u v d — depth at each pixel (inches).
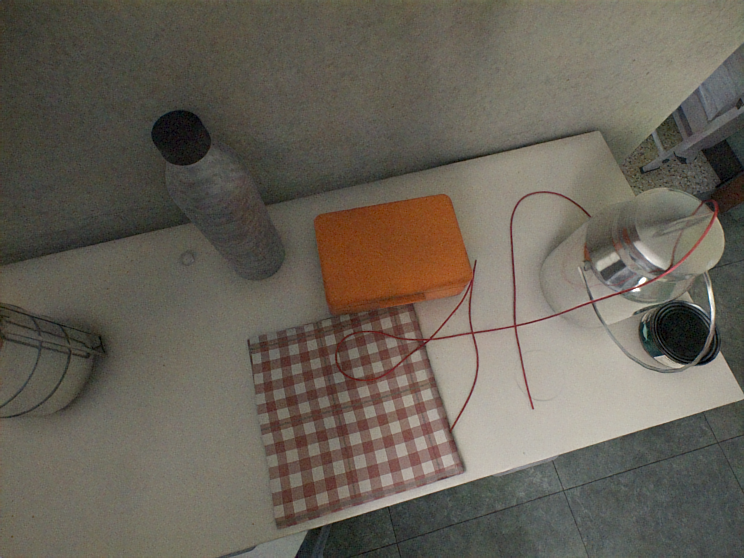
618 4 17.31
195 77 15.30
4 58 12.89
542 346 21.22
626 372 20.79
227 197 14.75
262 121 18.26
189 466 19.25
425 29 15.97
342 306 19.68
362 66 16.85
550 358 21.01
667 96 25.05
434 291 20.30
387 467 18.96
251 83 16.21
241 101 16.91
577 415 20.08
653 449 52.29
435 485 19.02
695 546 48.72
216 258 22.80
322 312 21.78
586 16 17.47
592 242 17.51
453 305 21.94
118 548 18.13
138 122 16.54
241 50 14.76
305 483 18.82
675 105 26.30
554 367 20.86
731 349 56.64
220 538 18.27
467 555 48.32
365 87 17.97
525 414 20.09
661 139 68.42
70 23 12.44
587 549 48.57
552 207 23.96
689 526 49.42
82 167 18.02
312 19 14.36
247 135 18.83
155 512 18.61
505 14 16.29
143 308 21.82
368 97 18.58
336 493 18.64
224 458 19.37
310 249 23.01
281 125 18.79
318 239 20.44
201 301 21.96
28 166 17.18
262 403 19.94
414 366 20.59
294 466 19.05
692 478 51.18
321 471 19.02
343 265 19.92
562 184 24.49
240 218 16.15
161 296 22.05
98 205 20.69
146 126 16.84
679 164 66.77
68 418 19.95
